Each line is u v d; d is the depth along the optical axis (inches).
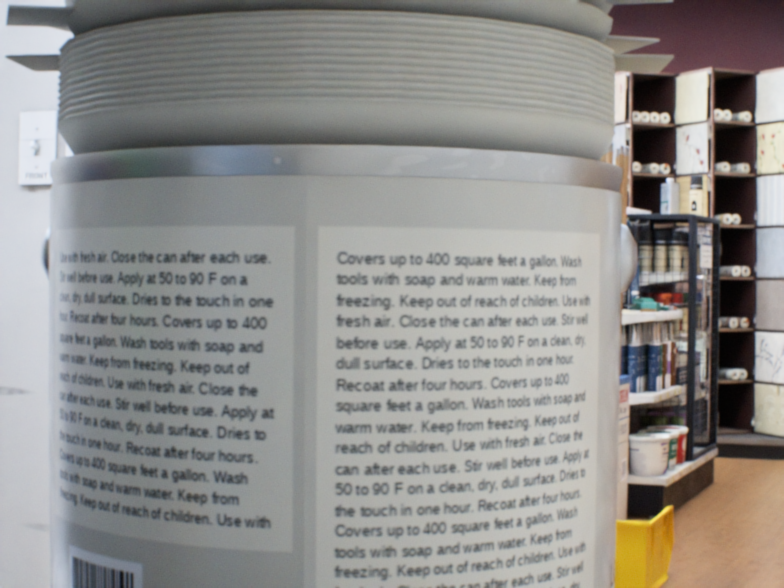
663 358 262.16
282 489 14.22
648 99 359.07
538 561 15.03
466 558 14.53
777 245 334.05
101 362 15.11
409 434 14.30
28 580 91.00
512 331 14.75
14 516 91.34
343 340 14.19
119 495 14.92
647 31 376.01
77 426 15.49
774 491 281.73
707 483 288.25
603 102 16.15
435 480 14.39
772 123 337.29
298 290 14.18
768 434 338.32
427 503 14.37
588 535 15.73
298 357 14.19
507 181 14.69
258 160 14.21
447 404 14.43
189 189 14.43
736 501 269.50
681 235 274.06
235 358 14.29
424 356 14.34
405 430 14.29
